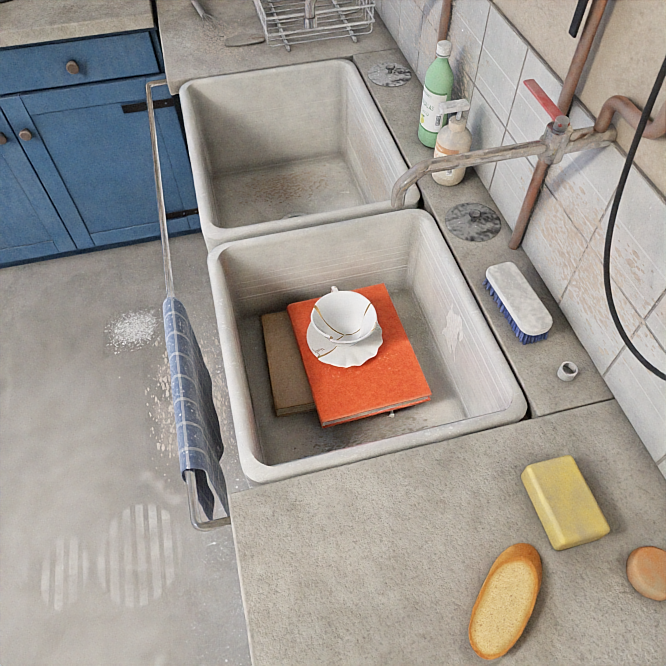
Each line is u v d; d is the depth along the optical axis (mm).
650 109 532
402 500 780
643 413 809
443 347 1147
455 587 715
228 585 1538
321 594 711
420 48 1333
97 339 2017
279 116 1516
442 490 788
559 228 920
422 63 1335
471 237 1067
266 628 690
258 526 761
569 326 950
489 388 954
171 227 2201
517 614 678
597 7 702
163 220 1125
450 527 758
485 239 1065
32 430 1812
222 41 1497
